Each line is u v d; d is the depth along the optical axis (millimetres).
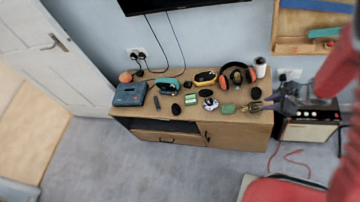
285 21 880
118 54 1362
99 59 1455
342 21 800
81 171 1710
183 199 1364
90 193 1568
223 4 893
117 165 1652
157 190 1447
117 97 1240
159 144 1659
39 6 869
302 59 1071
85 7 1050
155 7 884
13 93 2748
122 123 1377
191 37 1105
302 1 732
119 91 1267
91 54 1420
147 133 1436
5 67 2619
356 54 292
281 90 626
